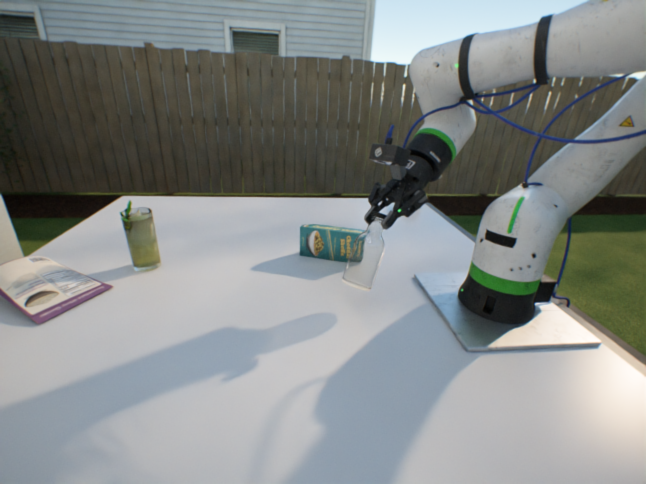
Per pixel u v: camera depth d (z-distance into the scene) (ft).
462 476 1.319
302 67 13.544
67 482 1.239
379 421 1.528
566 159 2.257
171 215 3.892
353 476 1.302
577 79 15.284
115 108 13.227
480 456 1.397
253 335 2.032
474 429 1.511
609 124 2.084
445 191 16.676
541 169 2.422
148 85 13.044
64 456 1.325
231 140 14.317
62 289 2.288
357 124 14.757
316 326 2.136
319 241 2.959
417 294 2.539
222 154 14.504
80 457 1.324
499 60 1.864
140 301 2.304
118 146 13.814
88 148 13.707
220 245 3.194
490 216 2.106
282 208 4.304
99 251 2.971
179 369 1.761
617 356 1.998
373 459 1.366
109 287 2.418
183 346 1.919
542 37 1.703
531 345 2.011
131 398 1.584
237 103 13.752
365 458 1.368
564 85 15.275
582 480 1.325
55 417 1.478
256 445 1.399
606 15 1.513
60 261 2.774
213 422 1.488
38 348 1.856
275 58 13.261
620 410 1.640
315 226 2.961
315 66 13.580
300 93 13.930
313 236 2.952
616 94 15.835
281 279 2.658
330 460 1.355
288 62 13.382
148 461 1.321
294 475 1.296
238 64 13.186
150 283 2.521
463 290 2.405
